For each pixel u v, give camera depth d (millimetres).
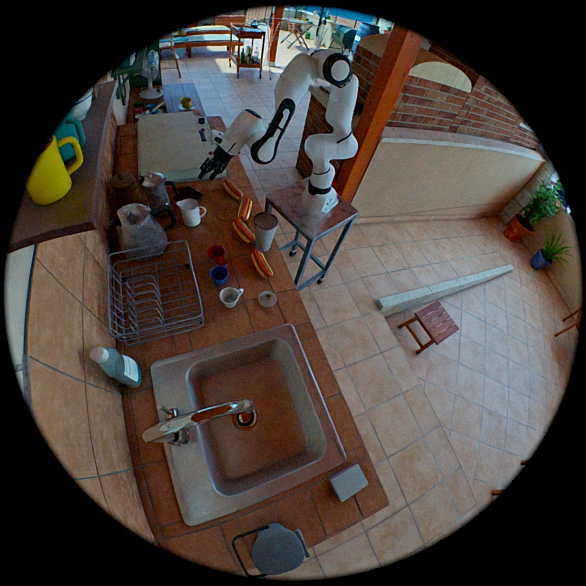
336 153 1080
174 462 609
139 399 671
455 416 1996
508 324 2627
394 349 1901
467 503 1400
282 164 2830
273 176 2687
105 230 859
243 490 617
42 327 389
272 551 446
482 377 2229
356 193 2196
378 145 1801
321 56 786
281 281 954
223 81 3841
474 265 2864
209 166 981
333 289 2079
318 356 832
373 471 682
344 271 2197
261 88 3894
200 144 1200
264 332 836
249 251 998
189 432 648
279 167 2790
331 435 714
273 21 3848
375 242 2512
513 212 3514
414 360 2199
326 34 6152
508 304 2786
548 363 2463
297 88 831
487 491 1692
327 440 705
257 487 616
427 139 1895
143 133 1184
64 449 338
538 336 2633
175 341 772
